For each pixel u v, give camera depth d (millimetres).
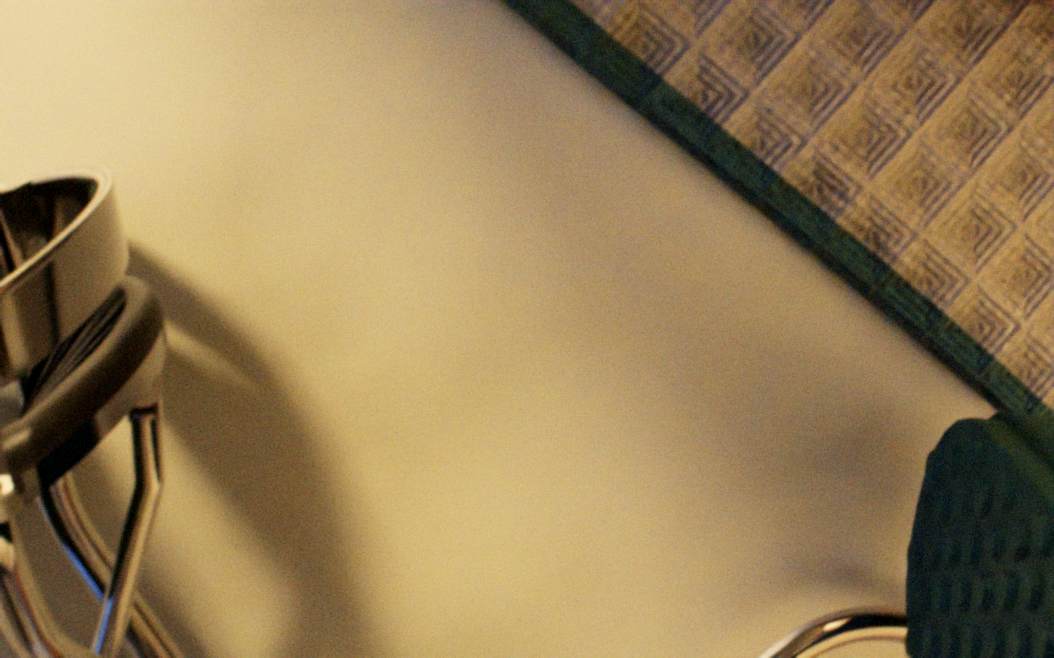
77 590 115
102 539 115
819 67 129
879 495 139
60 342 86
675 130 125
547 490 128
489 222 123
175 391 115
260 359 118
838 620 132
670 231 129
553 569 129
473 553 126
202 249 115
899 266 134
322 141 117
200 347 116
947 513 124
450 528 125
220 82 114
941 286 136
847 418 137
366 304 120
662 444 131
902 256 134
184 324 115
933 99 133
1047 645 100
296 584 121
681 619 134
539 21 120
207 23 113
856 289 135
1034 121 137
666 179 128
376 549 123
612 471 130
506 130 122
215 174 114
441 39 119
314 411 120
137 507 101
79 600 115
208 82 113
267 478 119
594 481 129
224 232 115
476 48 121
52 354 93
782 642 130
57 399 86
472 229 122
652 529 132
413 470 123
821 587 138
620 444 129
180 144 113
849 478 138
